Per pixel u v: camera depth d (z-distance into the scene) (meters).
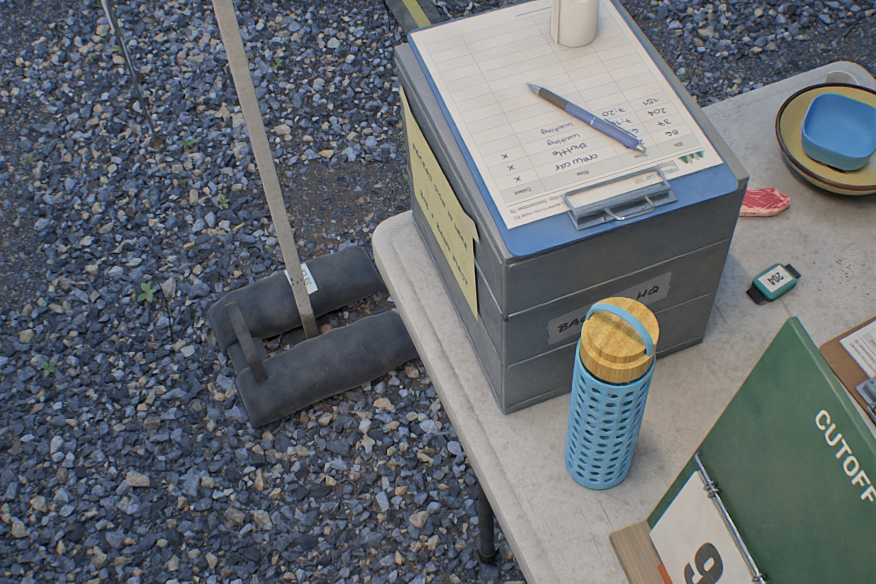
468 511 1.854
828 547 0.770
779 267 1.204
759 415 0.831
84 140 2.454
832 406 0.745
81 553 1.844
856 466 0.728
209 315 2.095
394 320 2.014
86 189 2.368
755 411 0.835
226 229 2.272
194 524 1.867
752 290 1.197
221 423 1.994
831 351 1.144
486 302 1.022
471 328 1.144
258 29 2.650
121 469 1.942
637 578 0.997
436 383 1.171
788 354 0.784
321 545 1.832
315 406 1.999
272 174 1.657
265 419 1.932
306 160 2.377
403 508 1.866
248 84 1.495
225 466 1.935
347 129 2.425
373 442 1.946
